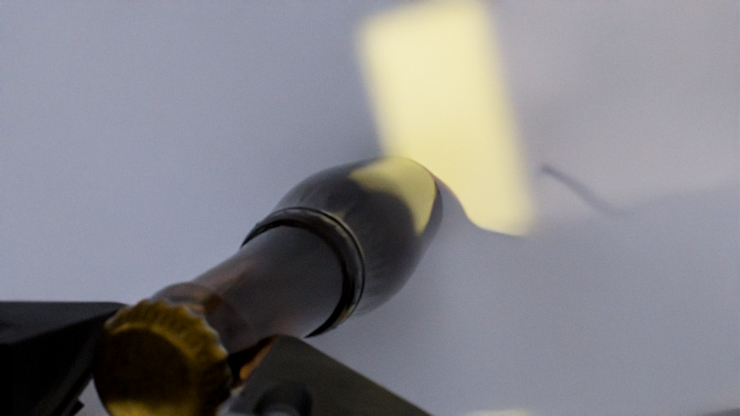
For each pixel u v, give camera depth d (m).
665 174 0.299
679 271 0.303
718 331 0.303
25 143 0.388
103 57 0.366
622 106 0.299
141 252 0.378
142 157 0.368
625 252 0.308
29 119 0.385
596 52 0.299
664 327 0.309
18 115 0.386
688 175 0.296
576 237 0.313
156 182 0.368
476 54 0.313
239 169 0.354
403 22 0.320
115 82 0.366
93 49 0.366
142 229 0.375
